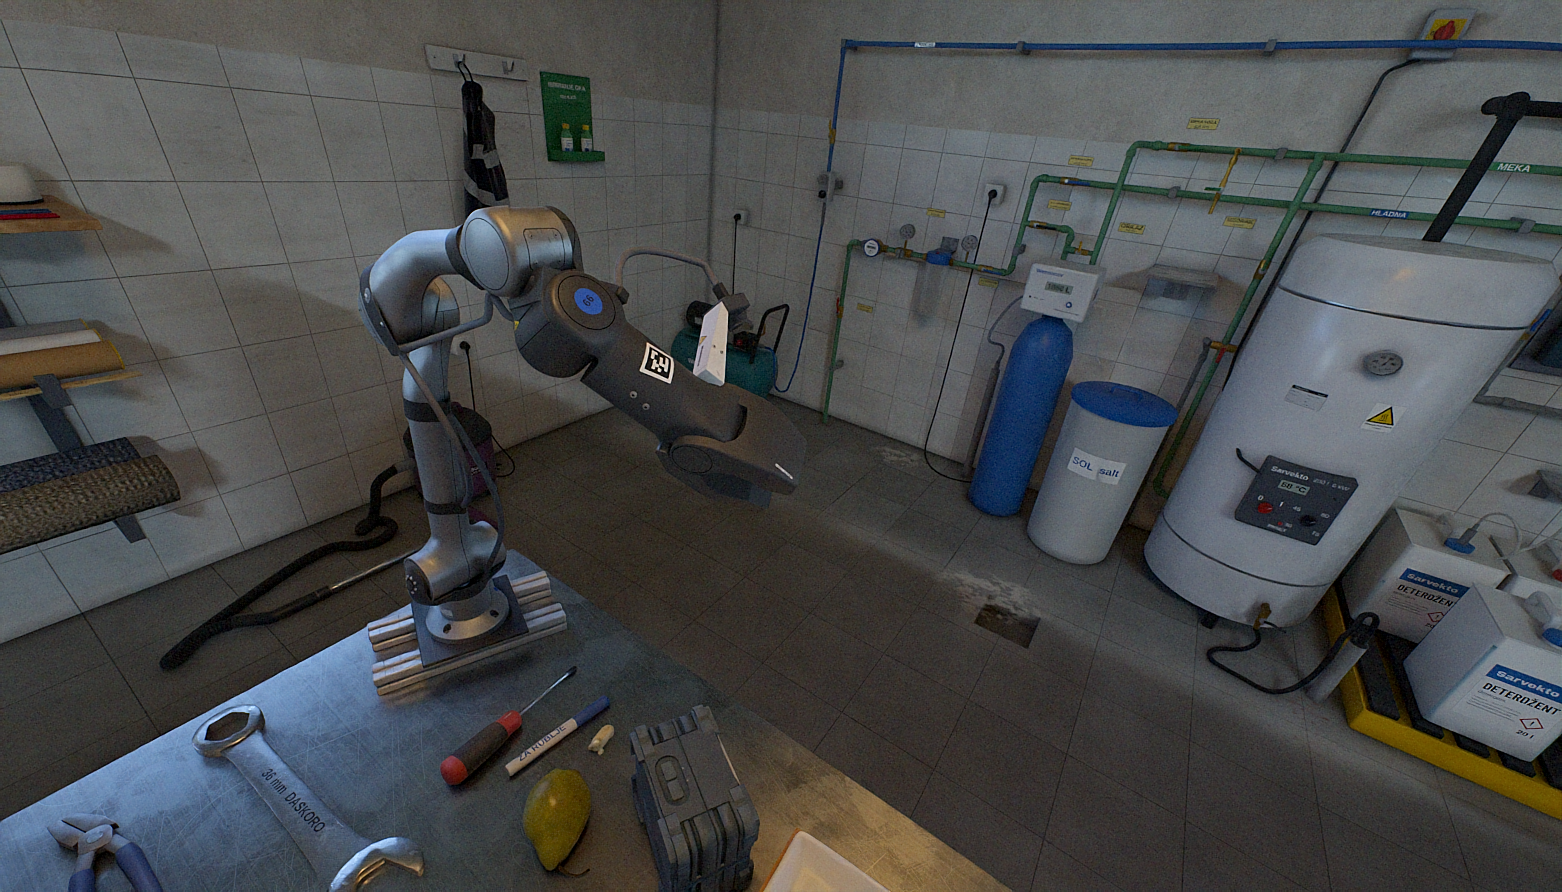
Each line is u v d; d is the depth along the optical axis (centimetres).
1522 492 212.9
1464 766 182.4
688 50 310.1
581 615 92.5
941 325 308.2
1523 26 179.1
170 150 174.3
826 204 320.7
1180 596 245.3
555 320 45.2
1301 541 200.7
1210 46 207.7
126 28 161.3
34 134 155.2
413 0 208.1
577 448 308.4
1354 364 177.4
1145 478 270.8
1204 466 219.0
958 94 266.2
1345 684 207.2
